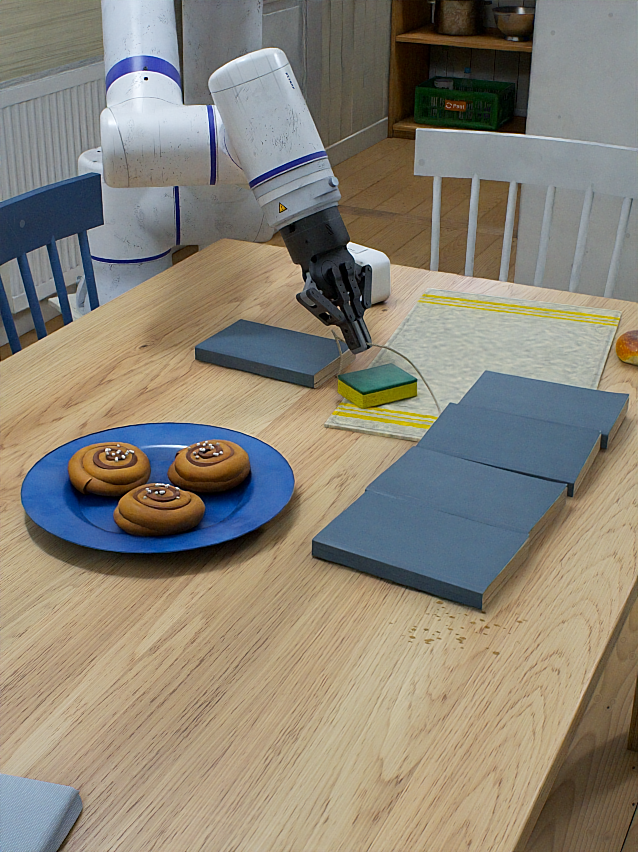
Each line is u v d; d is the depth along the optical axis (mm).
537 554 1239
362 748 981
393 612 1148
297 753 976
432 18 6154
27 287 1868
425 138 2246
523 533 1228
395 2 5711
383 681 1057
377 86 5777
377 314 1822
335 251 1541
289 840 893
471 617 1142
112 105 1611
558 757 985
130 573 1202
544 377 1615
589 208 2197
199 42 2062
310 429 1484
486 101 5808
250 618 1137
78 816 913
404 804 927
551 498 1296
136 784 943
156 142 1577
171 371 1632
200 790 938
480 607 1149
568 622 1136
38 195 1857
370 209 4899
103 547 1203
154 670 1067
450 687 1051
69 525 1245
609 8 3499
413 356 1673
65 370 1632
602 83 3585
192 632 1117
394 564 1184
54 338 1729
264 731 998
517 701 1035
